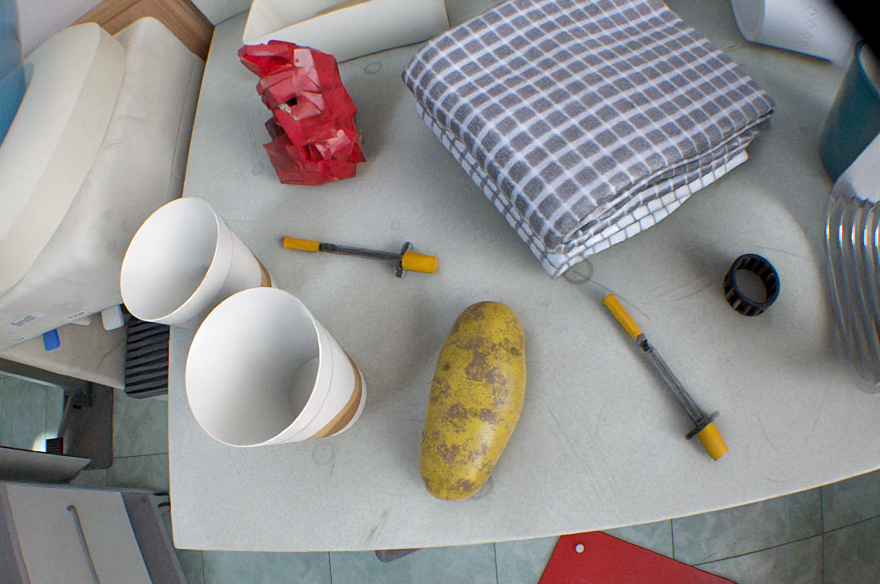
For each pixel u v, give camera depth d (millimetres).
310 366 304
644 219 248
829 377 210
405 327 294
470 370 243
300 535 291
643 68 209
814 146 227
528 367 268
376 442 287
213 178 370
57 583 860
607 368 255
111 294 380
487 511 261
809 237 224
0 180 286
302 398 302
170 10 408
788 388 218
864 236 200
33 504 914
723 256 242
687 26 209
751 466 219
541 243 251
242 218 350
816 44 197
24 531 852
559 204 211
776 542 894
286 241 323
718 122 195
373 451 287
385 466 283
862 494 825
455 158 305
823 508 863
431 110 251
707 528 961
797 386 217
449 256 294
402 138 321
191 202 265
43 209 307
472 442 238
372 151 326
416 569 1155
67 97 297
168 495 1416
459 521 265
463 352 247
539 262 276
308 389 302
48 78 301
